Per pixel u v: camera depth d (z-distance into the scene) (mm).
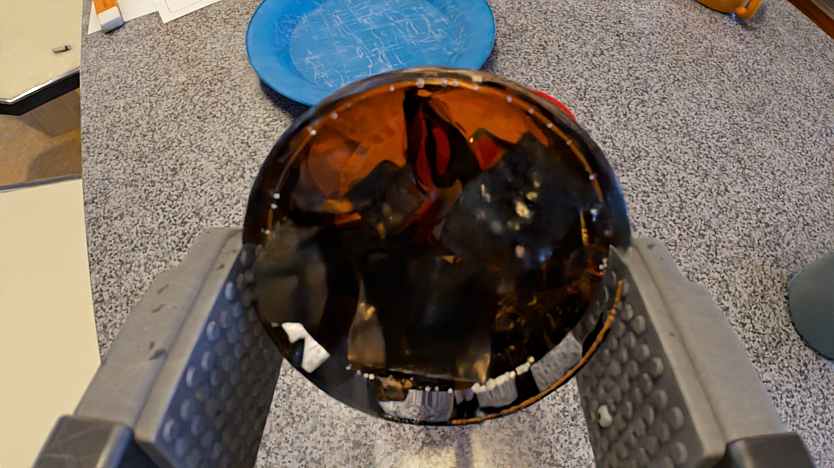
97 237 289
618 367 77
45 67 753
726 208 305
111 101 352
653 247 79
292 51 370
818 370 248
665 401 60
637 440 68
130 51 382
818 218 303
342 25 386
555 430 236
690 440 54
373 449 231
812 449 226
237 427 77
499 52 378
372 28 384
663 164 323
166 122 339
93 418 50
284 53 362
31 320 471
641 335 70
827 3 1260
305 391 245
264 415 89
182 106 347
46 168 1429
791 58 393
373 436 234
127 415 52
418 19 391
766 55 393
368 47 372
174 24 400
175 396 56
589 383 92
